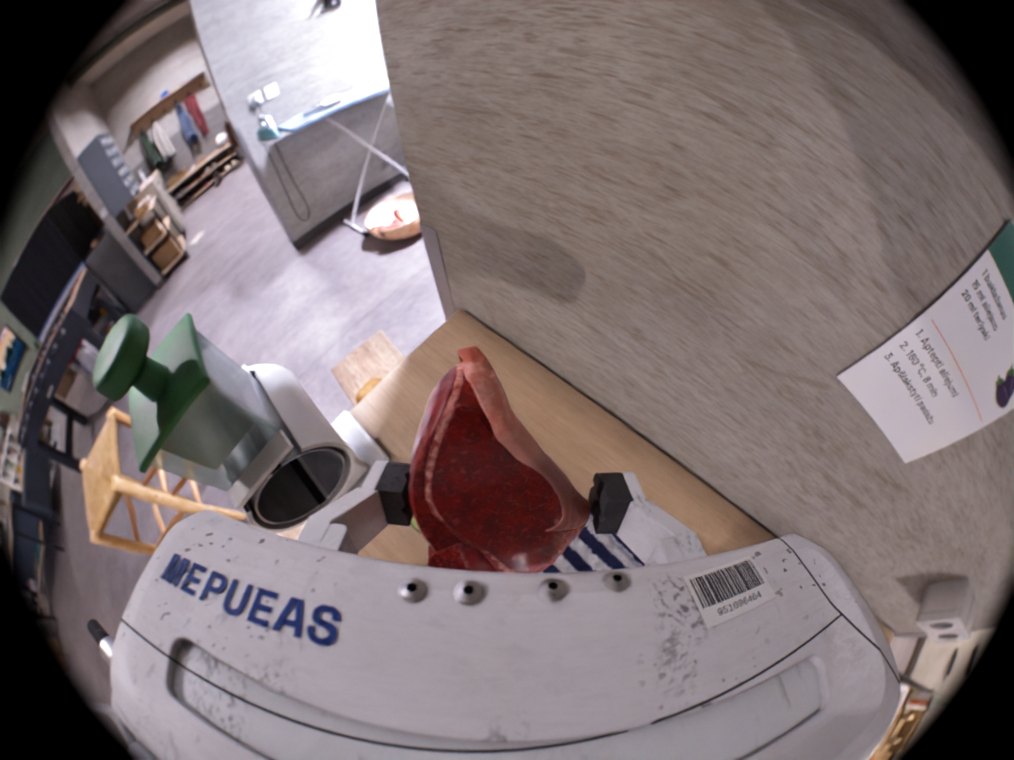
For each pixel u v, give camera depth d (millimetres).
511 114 160
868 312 93
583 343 301
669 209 148
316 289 1617
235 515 946
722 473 285
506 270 297
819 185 80
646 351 247
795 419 174
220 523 56
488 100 159
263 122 969
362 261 1712
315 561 56
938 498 77
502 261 290
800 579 51
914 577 106
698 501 305
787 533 261
